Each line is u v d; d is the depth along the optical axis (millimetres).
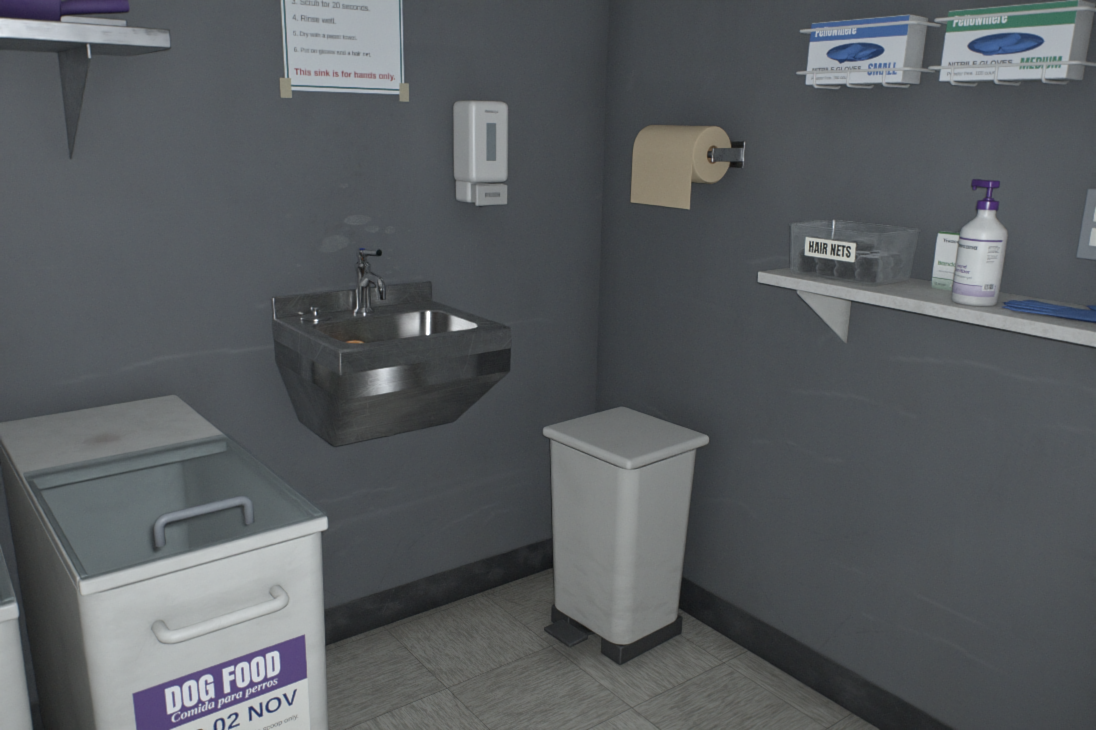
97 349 1788
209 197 1854
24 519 1489
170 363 1879
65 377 1764
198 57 1783
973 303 1491
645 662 2210
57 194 1687
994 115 1600
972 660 1781
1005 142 1591
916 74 1675
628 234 2419
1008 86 1573
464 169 2131
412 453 2290
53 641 1427
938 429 1771
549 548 2645
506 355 1955
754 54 2002
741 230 2102
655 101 2269
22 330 1701
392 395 1819
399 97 2059
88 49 1432
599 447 2104
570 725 1974
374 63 2002
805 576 2093
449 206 2199
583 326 2544
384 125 2051
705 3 2094
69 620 1235
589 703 2050
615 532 2109
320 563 1327
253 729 1307
